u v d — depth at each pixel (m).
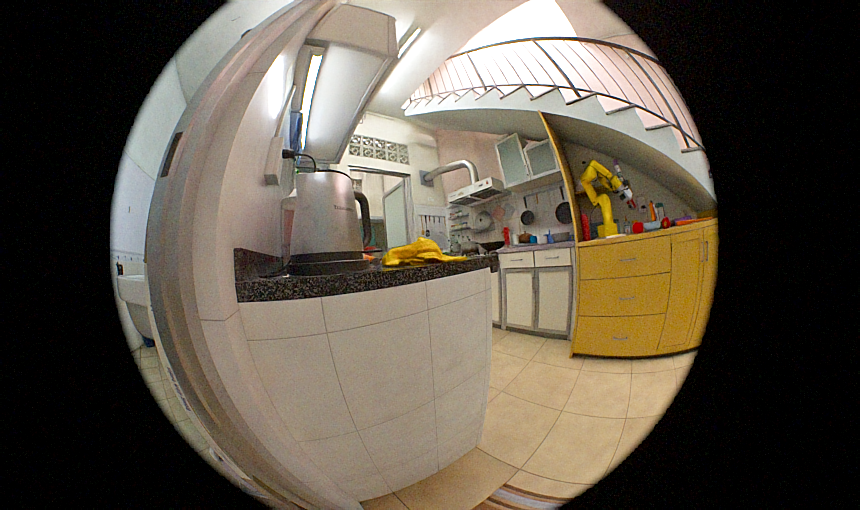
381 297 0.311
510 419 0.523
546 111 0.909
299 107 0.526
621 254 0.609
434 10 0.827
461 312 0.411
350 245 0.344
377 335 0.296
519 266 1.483
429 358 0.348
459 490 0.185
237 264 0.188
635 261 0.521
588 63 0.730
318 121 0.713
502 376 0.902
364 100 0.631
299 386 0.204
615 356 0.535
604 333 0.639
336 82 0.506
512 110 1.172
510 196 2.119
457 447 0.362
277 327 0.209
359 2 0.634
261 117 0.227
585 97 0.609
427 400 0.330
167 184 0.061
